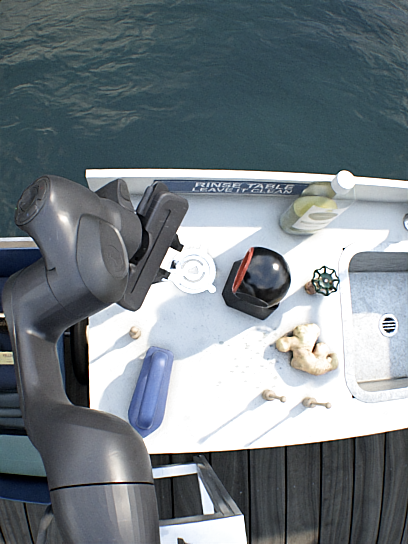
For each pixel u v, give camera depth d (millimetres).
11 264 1270
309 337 835
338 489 1672
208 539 883
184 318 848
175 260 866
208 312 856
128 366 818
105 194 669
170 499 1589
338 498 1665
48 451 412
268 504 1629
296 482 1660
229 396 831
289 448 1684
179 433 806
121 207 634
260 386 842
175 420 810
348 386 861
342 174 686
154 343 832
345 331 882
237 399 832
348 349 875
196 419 815
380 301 1070
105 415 441
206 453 1643
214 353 843
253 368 847
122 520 366
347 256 912
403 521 1671
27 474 1169
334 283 899
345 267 907
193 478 1617
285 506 1655
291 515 1630
